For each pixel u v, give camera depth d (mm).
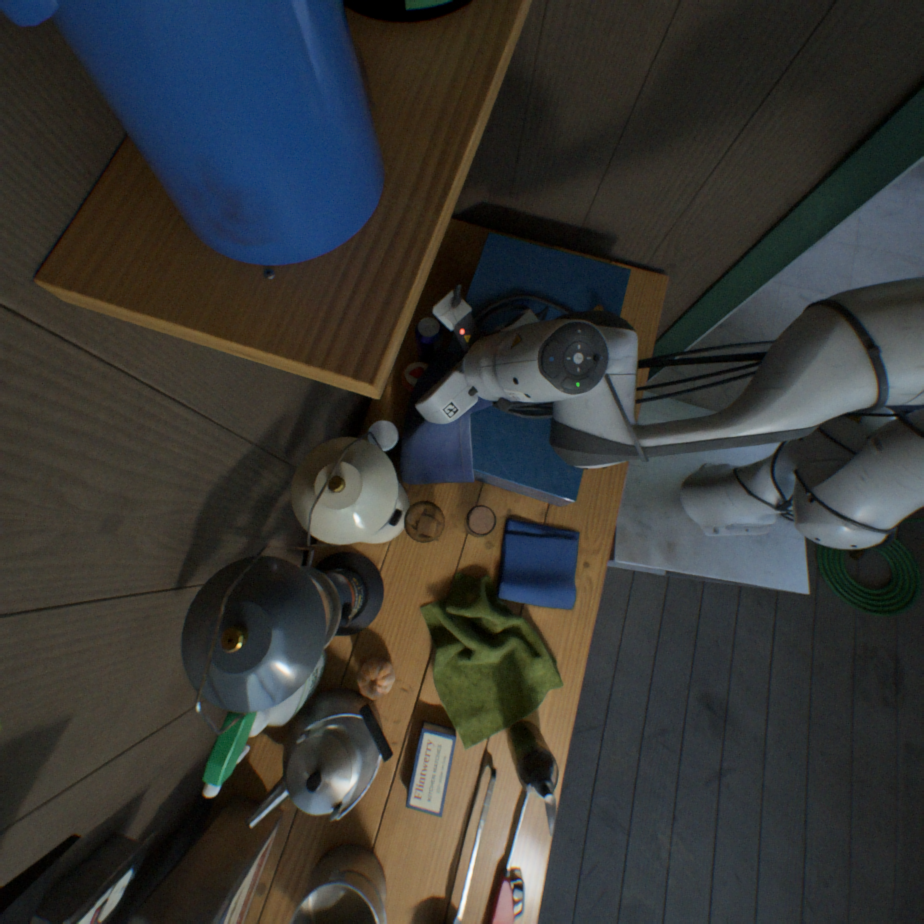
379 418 877
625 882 1338
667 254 938
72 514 300
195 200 202
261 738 725
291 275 234
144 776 506
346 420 826
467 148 257
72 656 342
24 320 237
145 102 162
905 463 522
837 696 1470
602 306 825
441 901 667
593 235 952
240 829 634
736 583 1100
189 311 228
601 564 797
